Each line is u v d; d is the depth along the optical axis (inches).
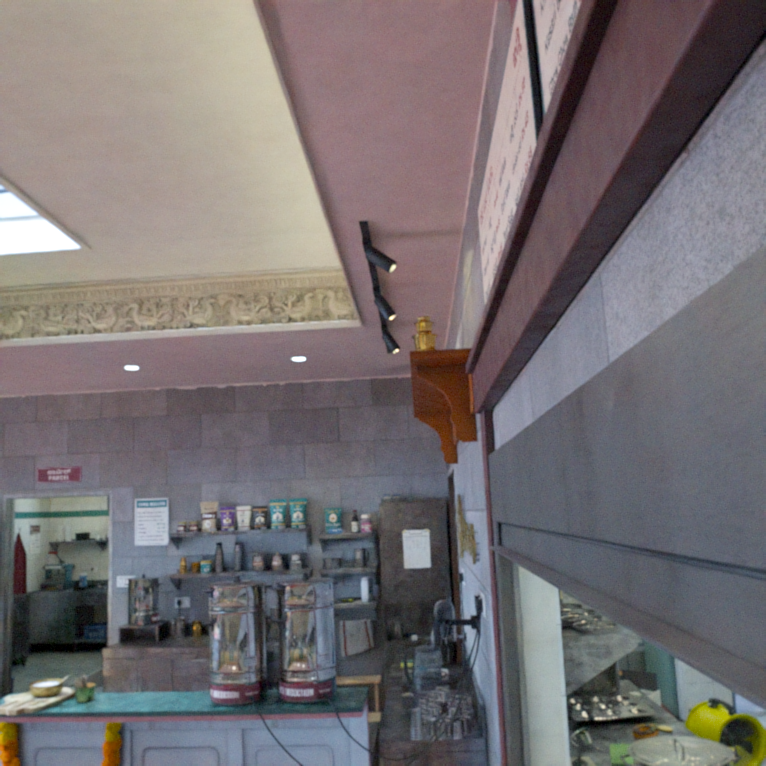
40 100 102.63
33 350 189.52
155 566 242.17
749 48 18.10
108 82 99.44
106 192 133.66
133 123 110.49
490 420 87.71
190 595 240.05
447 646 223.16
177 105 106.28
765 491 16.87
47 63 94.20
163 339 184.46
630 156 23.91
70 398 253.39
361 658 234.31
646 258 28.22
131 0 83.42
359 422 247.52
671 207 25.19
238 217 148.41
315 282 182.85
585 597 34.22
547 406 51.48
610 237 31.38
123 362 209.33
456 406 113.13
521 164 53.08
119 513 245.74
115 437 250.31
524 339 50.51
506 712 77.11
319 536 232.45
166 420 250.55
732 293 18.15
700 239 22.85
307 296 181.96
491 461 81.26
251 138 117.07
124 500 246.43
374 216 112.80
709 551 20.41
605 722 124.07
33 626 394.00
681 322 21.79
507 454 66.41
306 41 69.40
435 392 141.23
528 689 80.03
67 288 184.86
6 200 152.75
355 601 234.61
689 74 19.22
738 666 18.83
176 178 129.68
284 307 182.05
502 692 82.32
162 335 180.58
